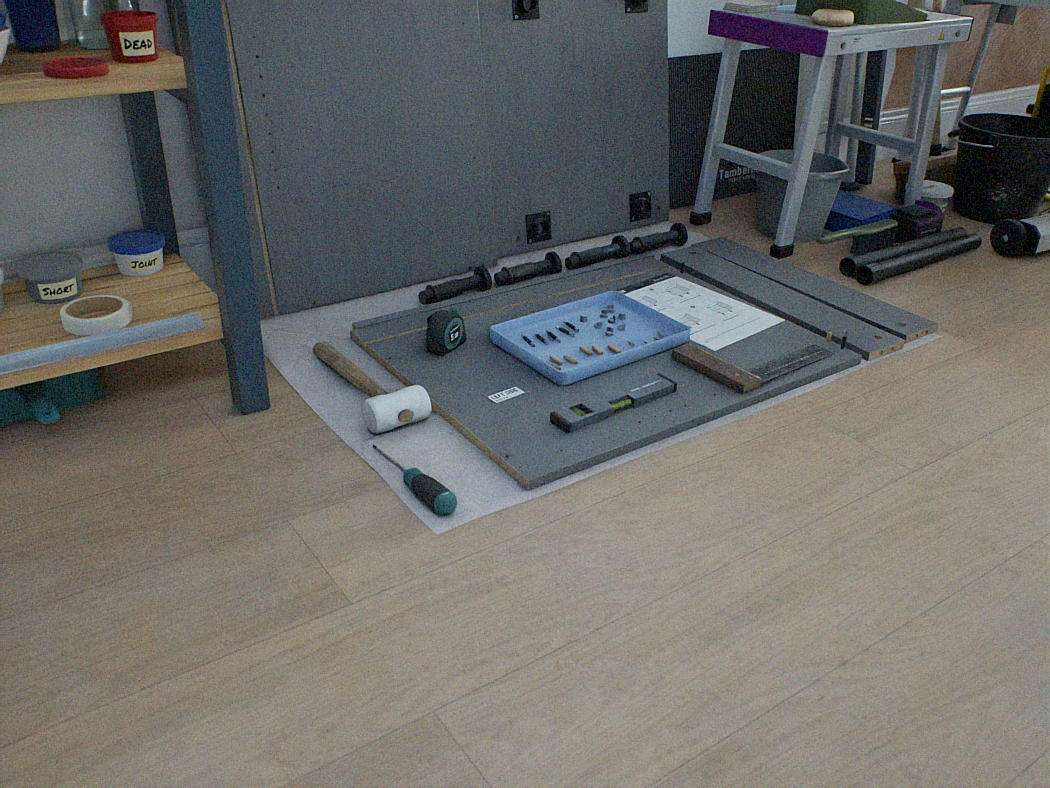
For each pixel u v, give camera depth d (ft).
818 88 6.372
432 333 5.157
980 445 4.696
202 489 4.171
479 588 3.652
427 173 6.074
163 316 4.739
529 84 6.463
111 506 4.042
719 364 5.120
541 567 3.773
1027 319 6.084
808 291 6.208
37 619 3.432
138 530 3.903
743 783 2.902
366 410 4.574
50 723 3.023
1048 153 7.372
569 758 2.964
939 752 3.028
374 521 4.005
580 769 2.929
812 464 4.498
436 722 3.073
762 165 6.894
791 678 3.289
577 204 6.982
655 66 7.050
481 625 3.473
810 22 6.400
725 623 3.522
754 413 4.910
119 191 5.419
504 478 4.306
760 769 2.949
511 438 4.493
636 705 3.161
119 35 4.169
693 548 3.909
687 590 3.678
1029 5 7.911
